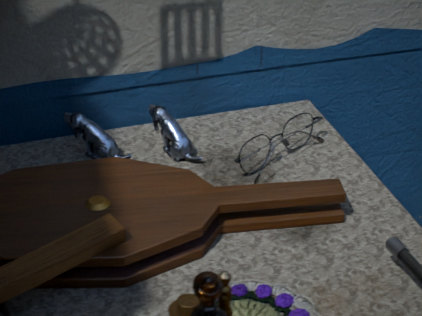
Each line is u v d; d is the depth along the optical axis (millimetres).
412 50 1111
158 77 1021
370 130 1151
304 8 1036
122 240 778
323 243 837
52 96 992
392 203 894
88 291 777
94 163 895
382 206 890
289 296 759
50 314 750
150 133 1018
